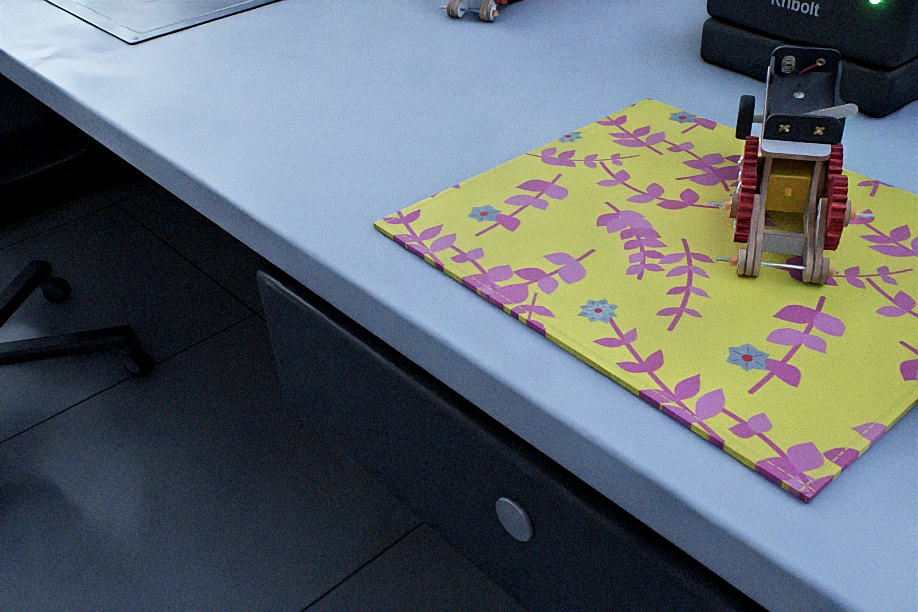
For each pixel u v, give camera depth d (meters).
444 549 1.225
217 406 1.481
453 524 0.448
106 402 1.502
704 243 0.435
